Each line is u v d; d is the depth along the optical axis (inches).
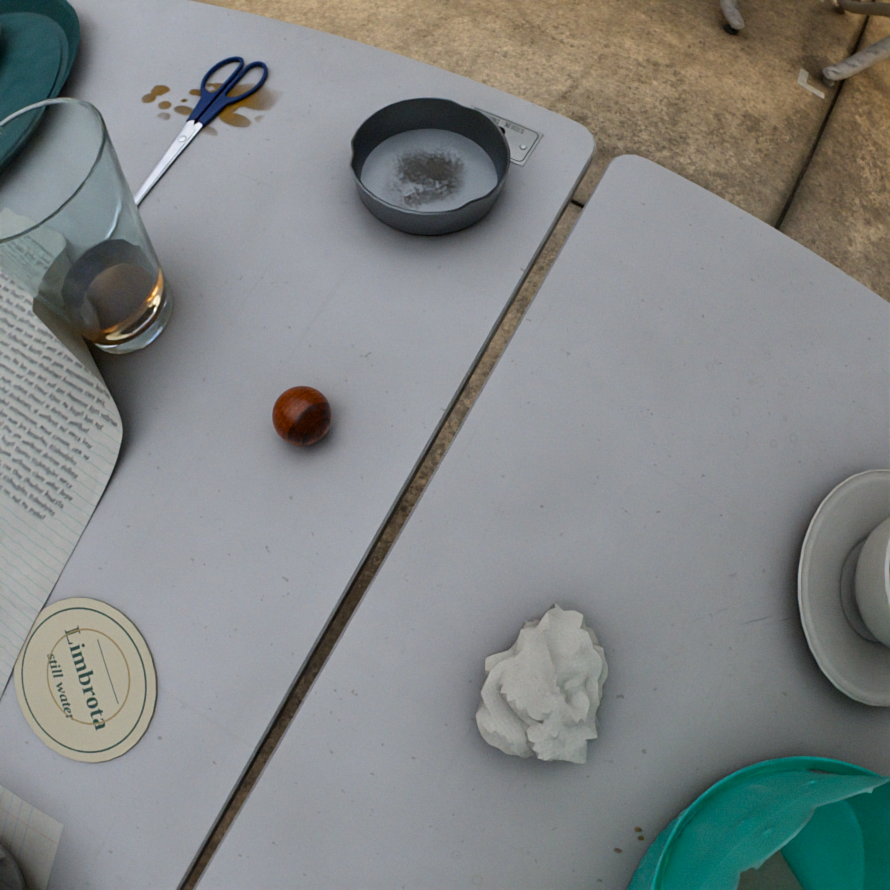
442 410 15.34
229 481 14.87
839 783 9.57
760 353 15.84
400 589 14.29
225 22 18.98
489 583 14.34
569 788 13.17
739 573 14.39
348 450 15.08
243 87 18.02
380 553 43.65
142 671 13.64
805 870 12.32
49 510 14.60
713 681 13.75
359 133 16.14
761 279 16.43
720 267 16.49
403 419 15.27
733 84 55.70
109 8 19.52
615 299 16.15
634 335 15.90
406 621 14.11
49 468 14.86
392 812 13.02
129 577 14.26
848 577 14.15
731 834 10.06
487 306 16.04
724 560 14.47
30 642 13.72
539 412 15.35
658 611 14.18
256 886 12.49
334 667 13.84
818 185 52.56
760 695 13.64
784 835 8.56
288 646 13.94
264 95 17.94
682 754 13.33
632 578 14.37
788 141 53.89
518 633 14.06
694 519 14.72
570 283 16.24
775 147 53.57
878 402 15.56
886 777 9.34
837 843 12.49
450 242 16.51
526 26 56.91
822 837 12.55
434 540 14.57
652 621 14.12
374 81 18.06
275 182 17.02
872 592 12.21
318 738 13.43
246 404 15.34
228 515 14.66
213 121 17.68
